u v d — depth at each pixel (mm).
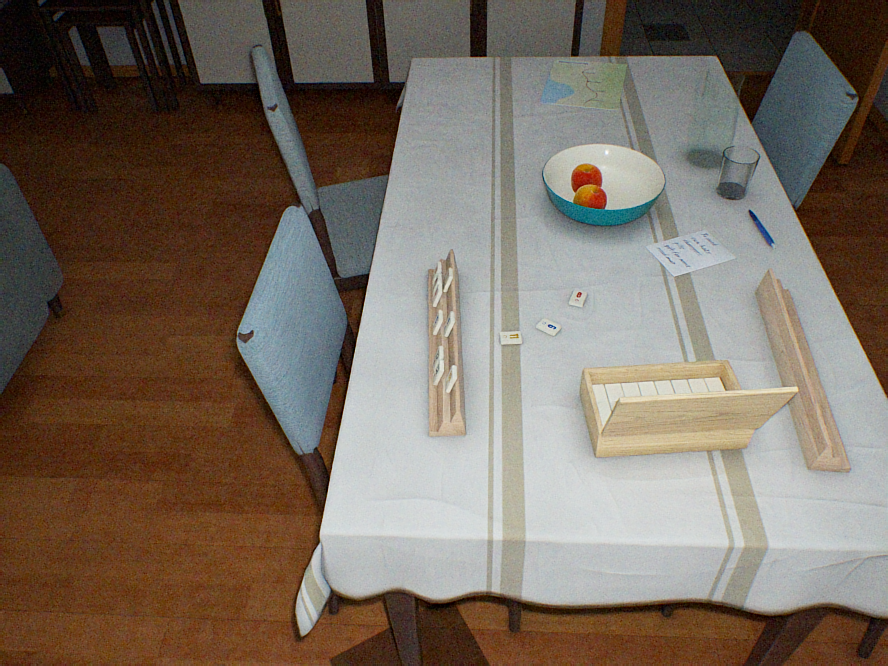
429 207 1639
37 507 2001
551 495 1094
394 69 3358
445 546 1066
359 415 1216
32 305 2284
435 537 1056
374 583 1142
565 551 1059
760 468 1116
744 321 1347
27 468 2096
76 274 2725
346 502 1097
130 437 2165
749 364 1270
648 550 1045
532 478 1117
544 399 1228
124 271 2729
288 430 1259
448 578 1114
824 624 1702
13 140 3470
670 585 1097
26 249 2284
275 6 3157
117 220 2967
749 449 1142
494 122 1905
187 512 1975
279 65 3378
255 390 2282
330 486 1120
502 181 1705
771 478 1103
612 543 1041
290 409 1226
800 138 1755
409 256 1515
